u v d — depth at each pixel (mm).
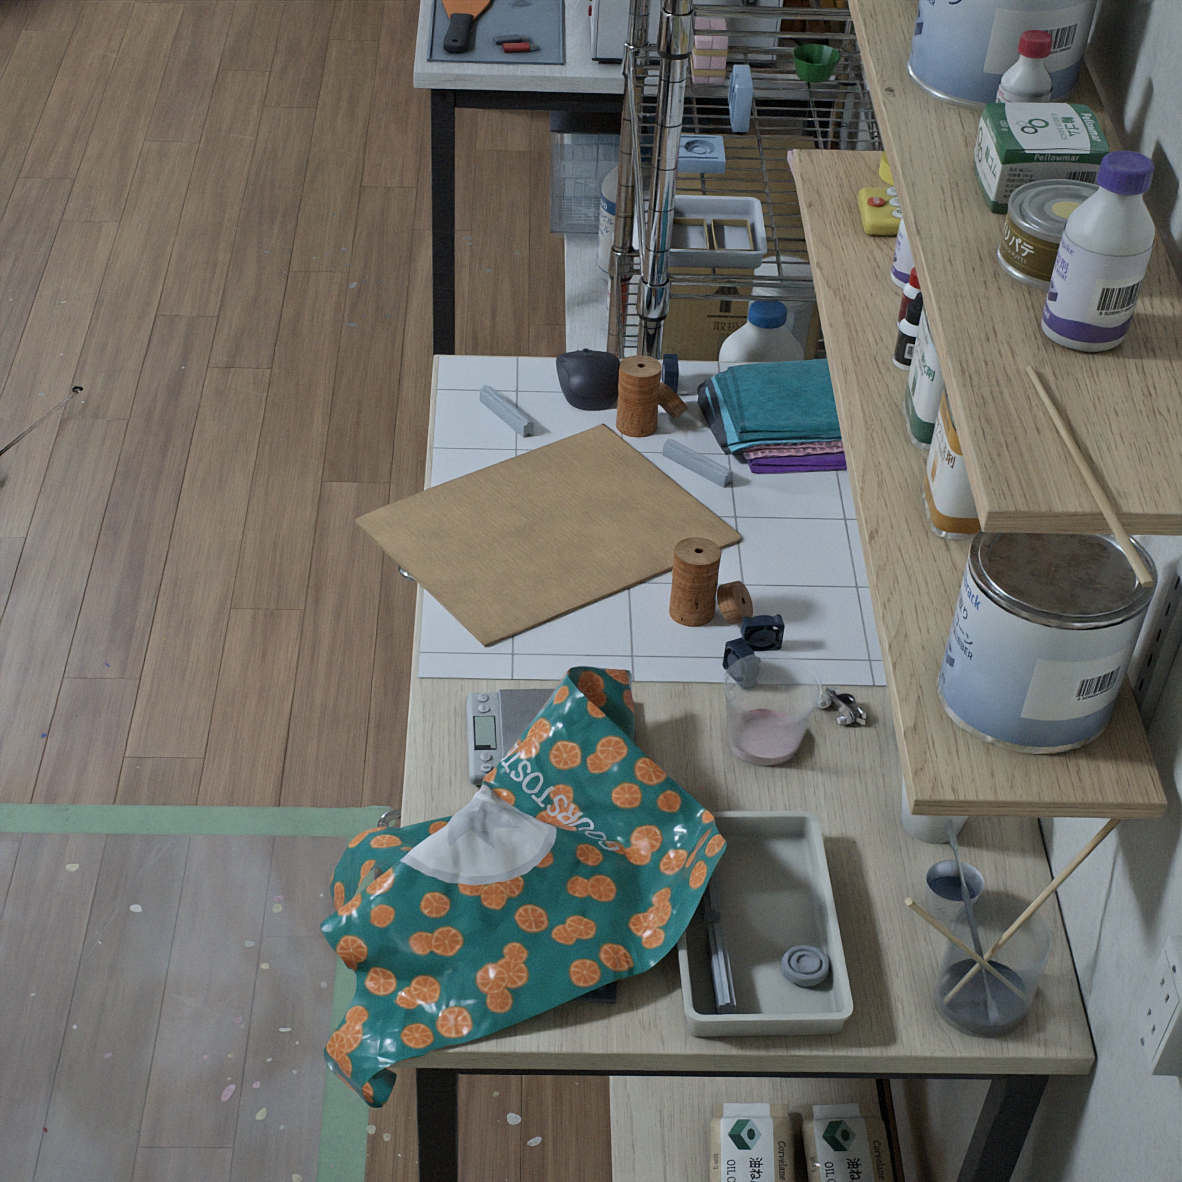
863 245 1799
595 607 1828
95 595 2896
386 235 3648
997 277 1301
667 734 1714
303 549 2989
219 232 3634
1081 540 1312
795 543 1907
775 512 1940
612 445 2003
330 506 3067
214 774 2645
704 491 1960
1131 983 1412
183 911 2473
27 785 2618
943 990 1486
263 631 2853
